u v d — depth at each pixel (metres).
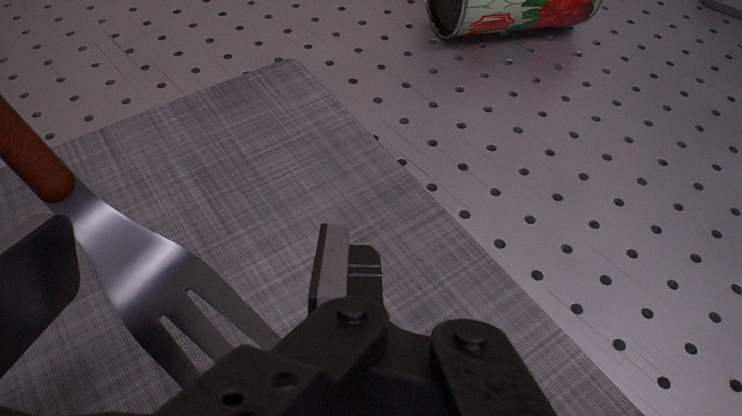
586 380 0.241
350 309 0.088
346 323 0.087
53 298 0.124
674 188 0.319
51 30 0.399
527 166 0.326
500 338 0.084
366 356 0.081
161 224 0.287
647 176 0.325
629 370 0.245
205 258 0.275
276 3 0.430
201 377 0.065
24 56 0.378
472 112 0.355
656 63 0.400
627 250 0.290
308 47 0.398
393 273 0.273
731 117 0.364
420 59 0.389
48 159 0.136
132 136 0.328
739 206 0.312
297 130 0.336
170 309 0.134
